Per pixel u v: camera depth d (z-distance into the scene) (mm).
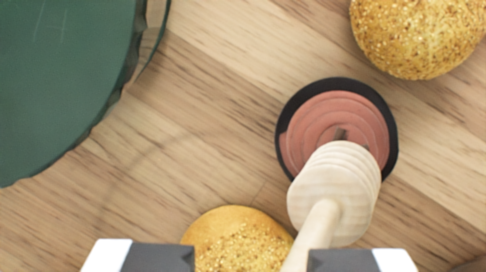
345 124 310
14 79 260
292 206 154
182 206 389
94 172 388
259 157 377
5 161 269
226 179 382
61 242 402
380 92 361
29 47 256
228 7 356
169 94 372
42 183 393
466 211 375
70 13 251
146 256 91
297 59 360
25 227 401
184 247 94
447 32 315
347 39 355
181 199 388
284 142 334
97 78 257
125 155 384
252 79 365
